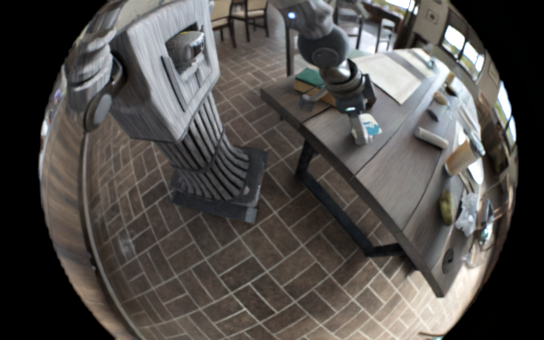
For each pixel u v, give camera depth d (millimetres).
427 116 507
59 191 498
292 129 1383
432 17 1209
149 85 249
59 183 526
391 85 560
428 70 796
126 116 315
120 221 942
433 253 276
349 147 407
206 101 541
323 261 944
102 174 1107
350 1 320
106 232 867
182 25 258
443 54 1688
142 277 773
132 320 516
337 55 174
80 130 1175
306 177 1138
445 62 1773
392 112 485
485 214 796
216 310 755
